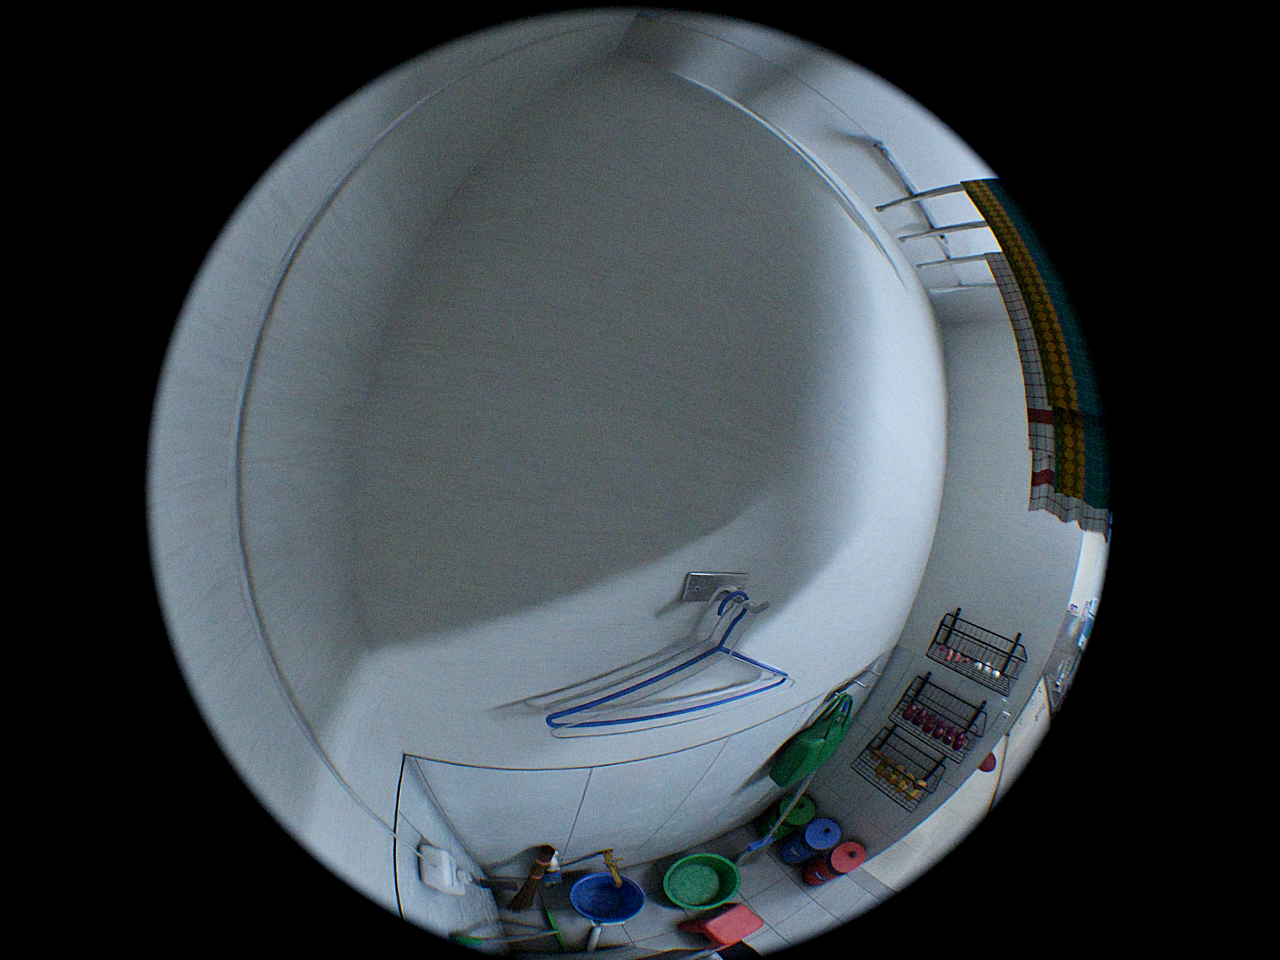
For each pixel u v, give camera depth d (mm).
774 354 344
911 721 535
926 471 642
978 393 587
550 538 285
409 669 246
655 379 295
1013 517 424
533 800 332
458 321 221
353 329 145
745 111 251
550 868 339
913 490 600
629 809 424
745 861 549
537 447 267
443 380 227
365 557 220
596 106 183
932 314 646
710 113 235
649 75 166
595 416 281
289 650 89
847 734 861
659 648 352
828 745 532
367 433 207
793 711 542
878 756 539
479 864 330
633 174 238
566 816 368
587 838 418
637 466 303
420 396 222
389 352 201
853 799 589
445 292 209
